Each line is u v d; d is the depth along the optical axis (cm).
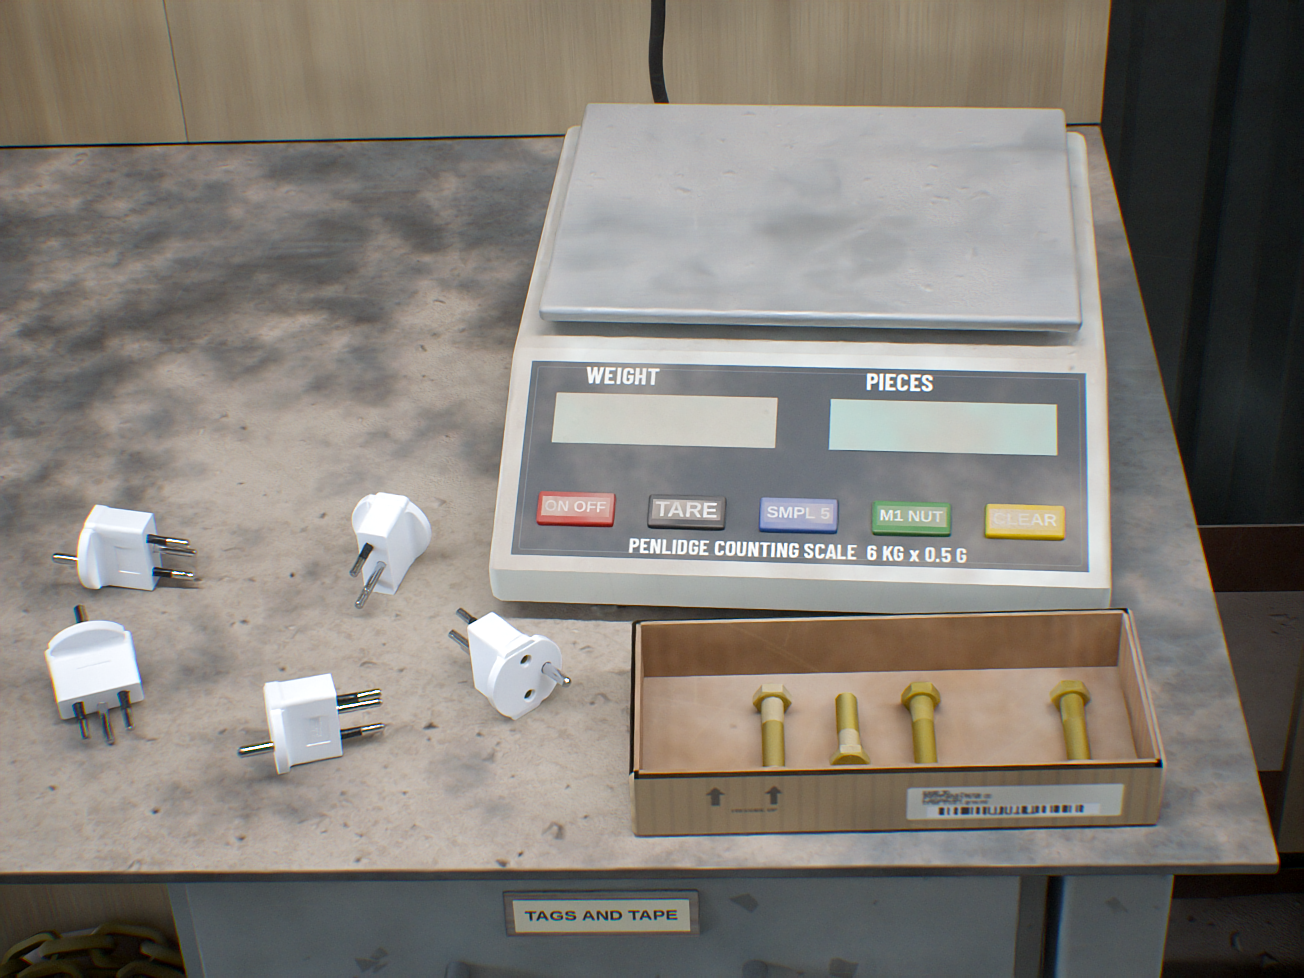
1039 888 106.4
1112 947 105.4
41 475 119.3
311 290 131.3
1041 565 105.7
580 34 139.0
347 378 124.7
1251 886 211.6
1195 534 112.3
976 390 110.2
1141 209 171.0
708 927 105.8
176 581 112.5
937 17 137.8
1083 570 105.4
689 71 140.3
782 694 102.4
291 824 99.9
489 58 140.1
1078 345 111.5
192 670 107.6
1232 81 167.3
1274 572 190.2
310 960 107.8
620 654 107.4
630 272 114.6
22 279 133.3
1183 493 114.7
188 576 111.4
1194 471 188.8
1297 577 190.4
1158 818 97.9
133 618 110.5
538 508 108.5
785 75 140.3
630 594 107.8
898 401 110.1
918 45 138.9
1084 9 137.3
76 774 102.7
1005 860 96.9
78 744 104.2
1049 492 107.4
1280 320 177.4
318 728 101.6
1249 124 170.3
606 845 98.3
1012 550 106.2
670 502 108.1
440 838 99.0
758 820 97.9
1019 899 104.4
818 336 112.9
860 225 117.1
